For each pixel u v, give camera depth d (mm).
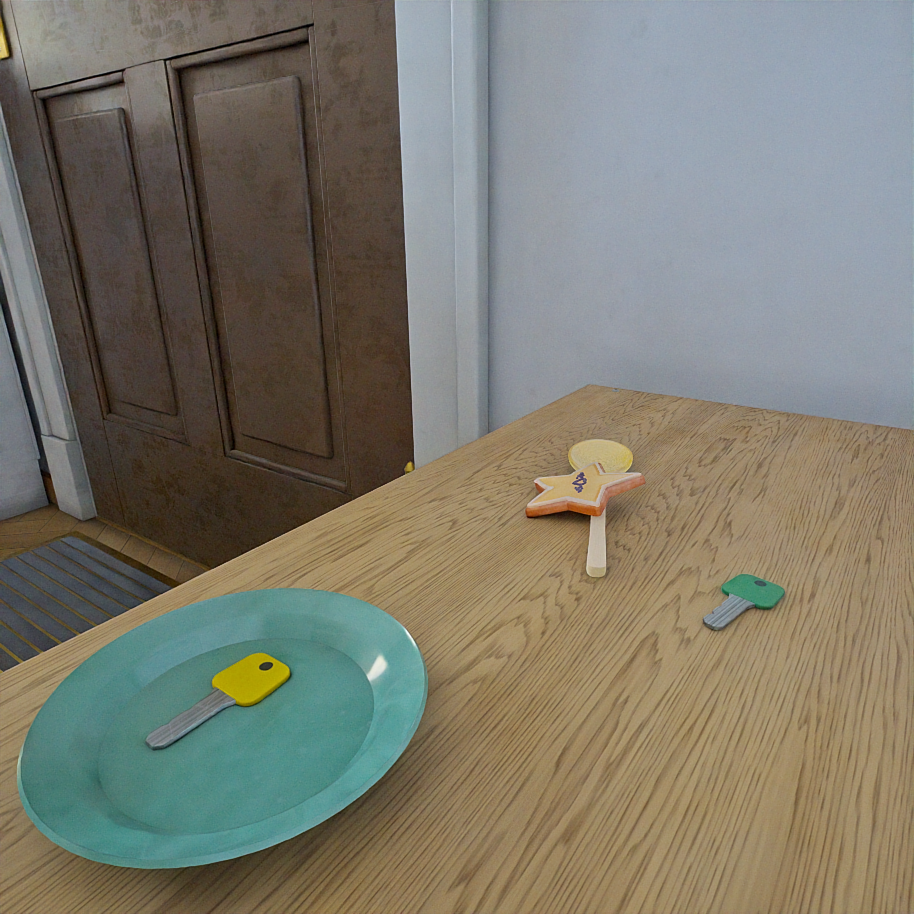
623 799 194
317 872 174
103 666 232
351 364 891
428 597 296
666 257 610
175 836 170
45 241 1279
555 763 206
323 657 249
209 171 950
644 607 286
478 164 669
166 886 171
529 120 647
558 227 662
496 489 409
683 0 542
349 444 942
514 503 389
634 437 497
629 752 210
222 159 927
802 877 171
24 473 1539
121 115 1037
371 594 299
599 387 638
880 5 473
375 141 760
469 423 769
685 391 636
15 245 1320
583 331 680
